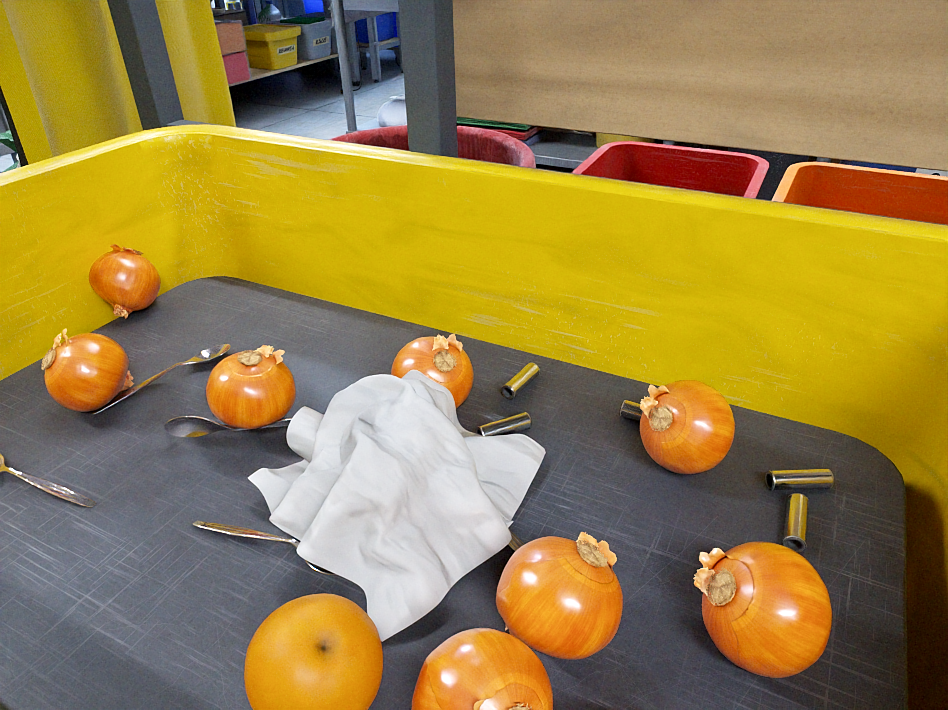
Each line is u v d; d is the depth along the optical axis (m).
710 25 0.578
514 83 0.683
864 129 0.563
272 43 3.955
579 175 0.625
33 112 0.801
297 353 0.679
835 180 1.099
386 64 5.297
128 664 0.400
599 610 0.361
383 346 0.687
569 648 0.361
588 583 0.364
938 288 0.513
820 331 0.568
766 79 0.578
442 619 0.420
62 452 0.561
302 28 4.151
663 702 0.373
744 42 0.573
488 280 0.701
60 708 0.378
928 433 0.552
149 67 0.858
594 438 0.560
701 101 0.610
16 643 0.413
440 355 0.558
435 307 0.750
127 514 0.501
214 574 0.453
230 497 0.513
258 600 0.435
